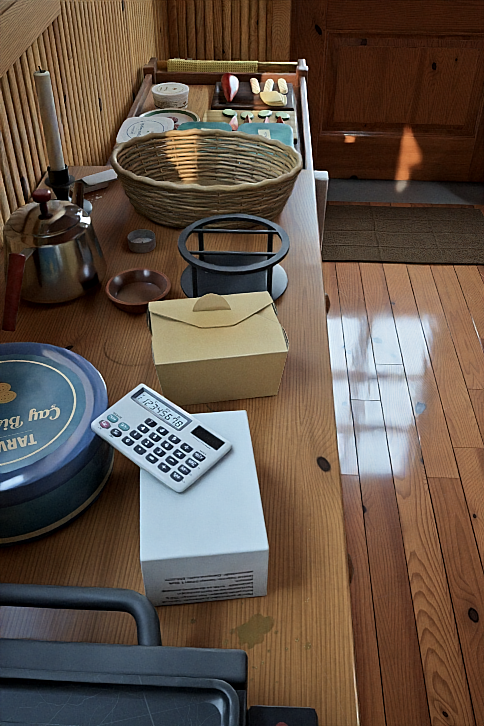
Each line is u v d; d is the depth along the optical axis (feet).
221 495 1.804
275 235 3.222
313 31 8.639
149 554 1.668
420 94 9.093
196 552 1.672
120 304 2.713
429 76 8.938
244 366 2.266
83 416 1.979
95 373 2.117
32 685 1.408
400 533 5.350
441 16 8.454
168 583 1.726
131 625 1.756
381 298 7.720
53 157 3.183
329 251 8.418
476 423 6.248
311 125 9.421
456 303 7.650
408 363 6.879
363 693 4.413
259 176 3.533
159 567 1.680
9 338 2.643
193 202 3.089
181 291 2.878
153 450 1.868
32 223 2.651
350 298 7.720
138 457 1.848
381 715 4.307
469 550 5.229
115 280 2.839
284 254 2.714
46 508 1.887
